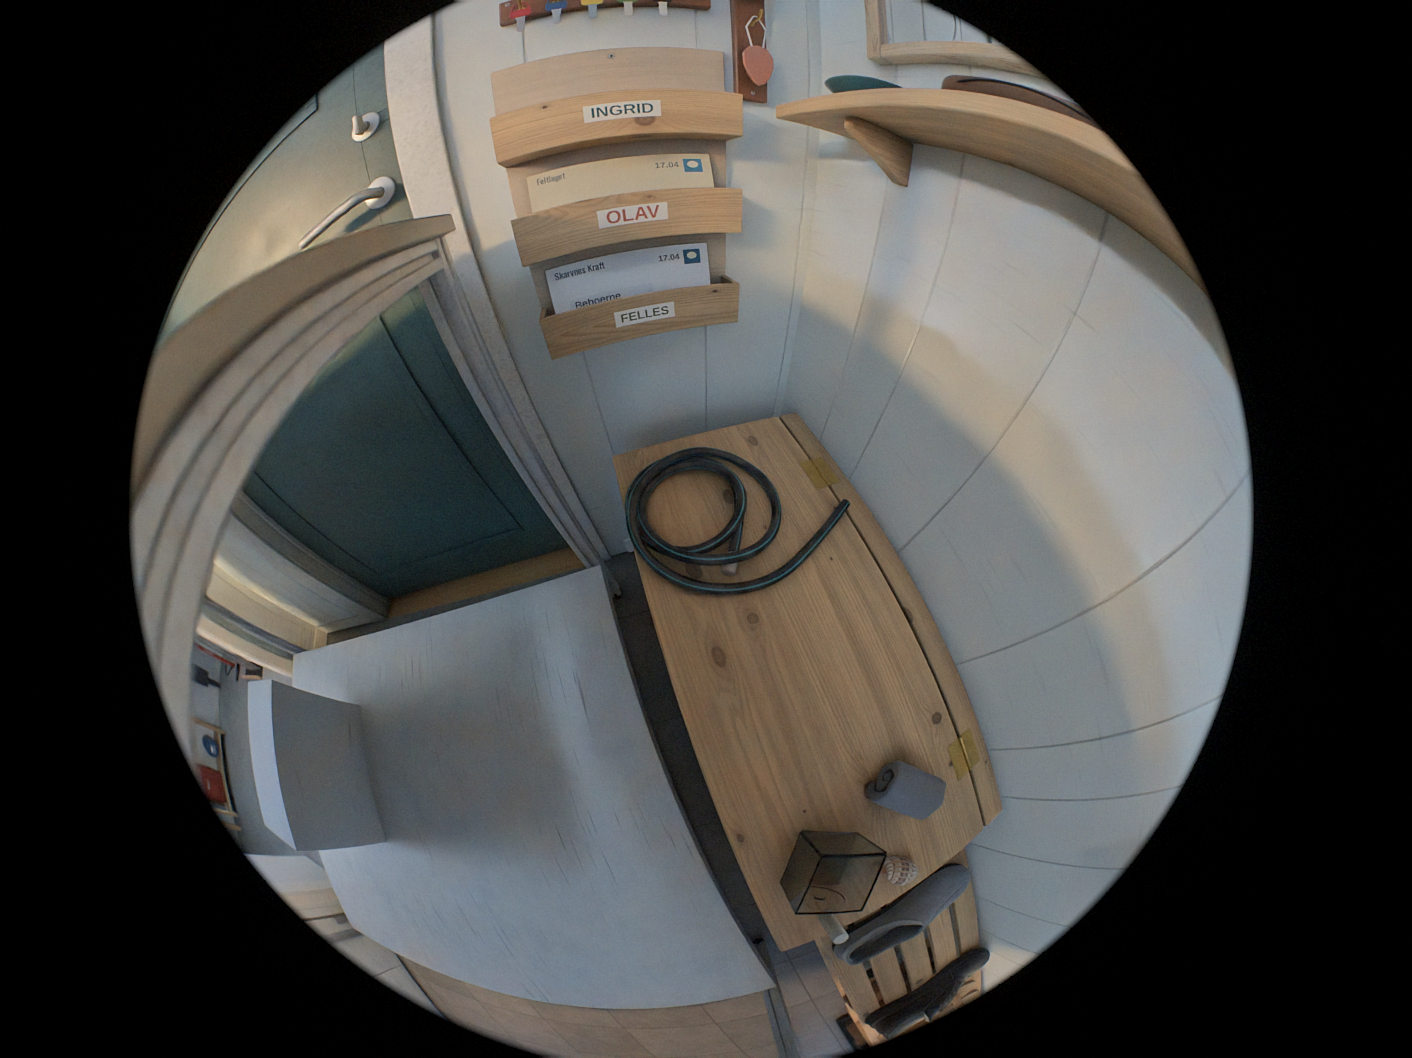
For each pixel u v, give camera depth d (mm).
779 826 230
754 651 353
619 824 378
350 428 369
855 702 306
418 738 424
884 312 304
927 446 320
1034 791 126
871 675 322
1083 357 95
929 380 283
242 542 253
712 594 391
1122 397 69
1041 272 97
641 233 269
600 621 605
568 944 178
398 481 518
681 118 155
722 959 172
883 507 437
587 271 319
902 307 274
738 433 557
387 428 419
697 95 130
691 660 350
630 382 503
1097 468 111
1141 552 68
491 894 229
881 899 136
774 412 667
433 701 482
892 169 149
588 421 538
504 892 242
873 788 230
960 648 310
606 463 637
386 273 93
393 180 121
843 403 458
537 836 345
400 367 350
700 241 330
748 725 304
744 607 384
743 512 429
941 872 171
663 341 459
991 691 248
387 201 140
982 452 241
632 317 358
